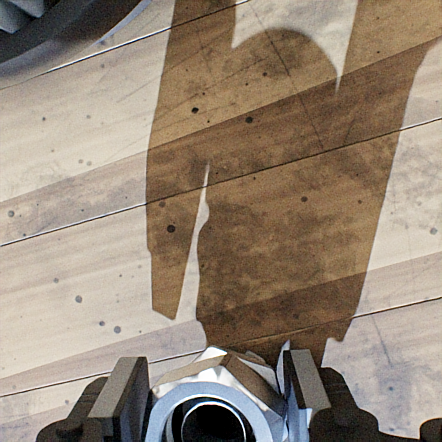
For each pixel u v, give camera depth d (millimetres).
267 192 153
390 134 146
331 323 152
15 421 173
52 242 167
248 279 156
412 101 144
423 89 143
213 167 156
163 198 159
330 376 139
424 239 146
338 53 147
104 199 162
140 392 138
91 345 166
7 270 170
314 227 151
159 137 158
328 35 147
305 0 148
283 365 150
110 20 118
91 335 166
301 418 114
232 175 155
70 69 162
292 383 126
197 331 160
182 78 155
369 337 150
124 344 164
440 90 143
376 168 147
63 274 167
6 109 166
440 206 145
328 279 151
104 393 125
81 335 167
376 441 98
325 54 148
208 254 158
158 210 159
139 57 157
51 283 168
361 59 146
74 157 163
